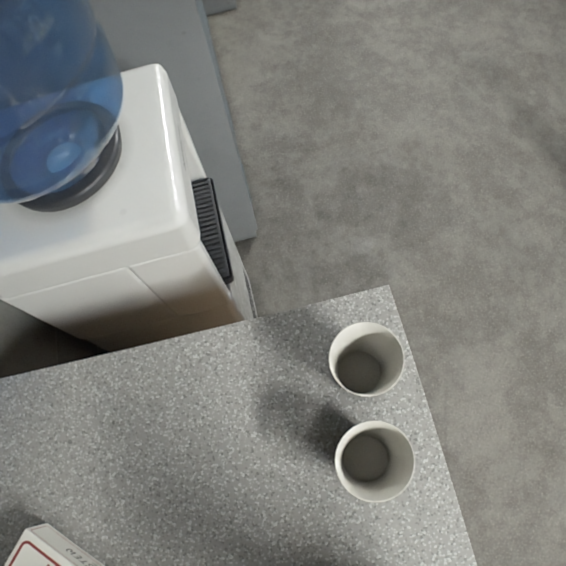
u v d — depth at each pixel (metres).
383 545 0.468
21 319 0.798
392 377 0.473
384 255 1.568
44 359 0.843
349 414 0.525
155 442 0.532
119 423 0.544
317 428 0.522
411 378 0.533
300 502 0.493
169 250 0.623
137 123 0.626
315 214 1.651
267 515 0.491
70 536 0.498
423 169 1.681
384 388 0.465
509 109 1.753
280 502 0.495
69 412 0.554
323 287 1.546
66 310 0.727
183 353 0.570
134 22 0.754
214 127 1.062
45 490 0.520
